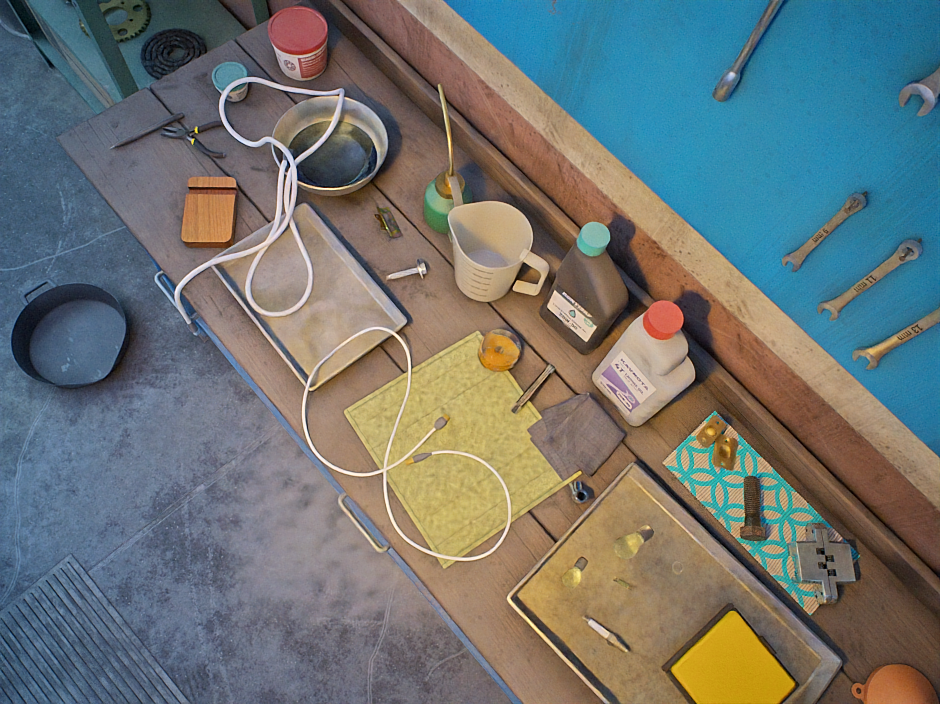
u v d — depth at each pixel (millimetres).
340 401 1087
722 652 974
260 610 1742
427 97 1251
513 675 965
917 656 1019
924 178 650
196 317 1235
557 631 989
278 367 1098
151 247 1154
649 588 1021
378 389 1095
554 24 904
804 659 1003
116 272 2038
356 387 1097
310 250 1175
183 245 1161
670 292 1104
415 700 1698
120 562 1754
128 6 1756
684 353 937
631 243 1103
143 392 1917
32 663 1648
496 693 1719
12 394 1884
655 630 1001
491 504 1045
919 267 713
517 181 1195
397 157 1259
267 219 1195
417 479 1049
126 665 1667
